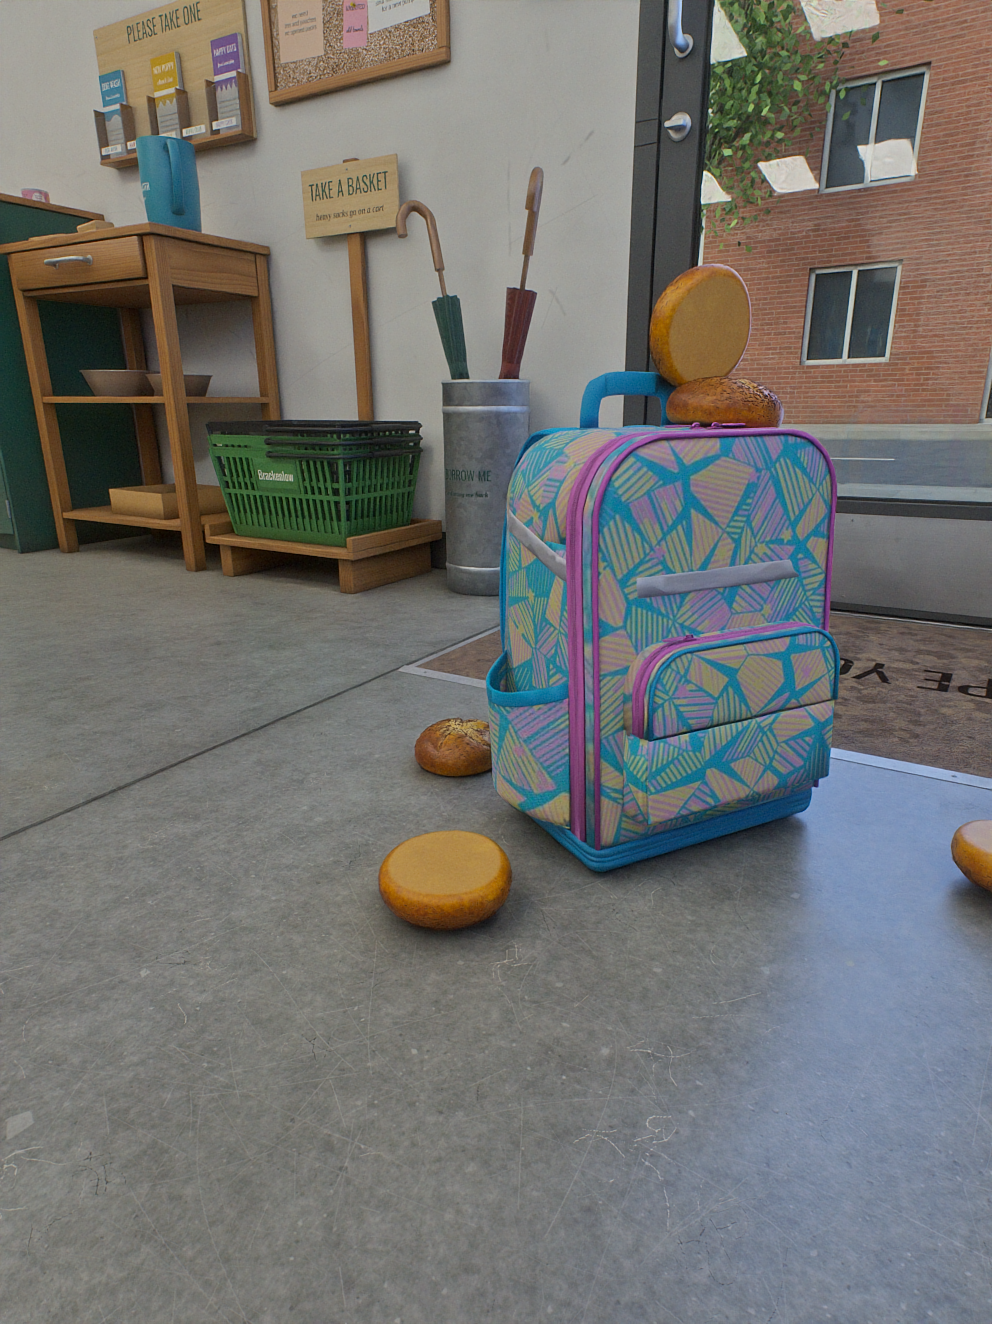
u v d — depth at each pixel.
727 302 0.807
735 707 0.740
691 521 0.722
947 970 0.651
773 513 0.763
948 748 1.044
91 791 0.959
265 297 2.250
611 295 1.789
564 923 0.709
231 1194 0.474
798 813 0.894
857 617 1.664
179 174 1.991
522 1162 0.490
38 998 0.629
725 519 0.739
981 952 0.672
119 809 0.916
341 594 1.924
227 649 1.502
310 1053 0.572
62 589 1.993
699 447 0.712
